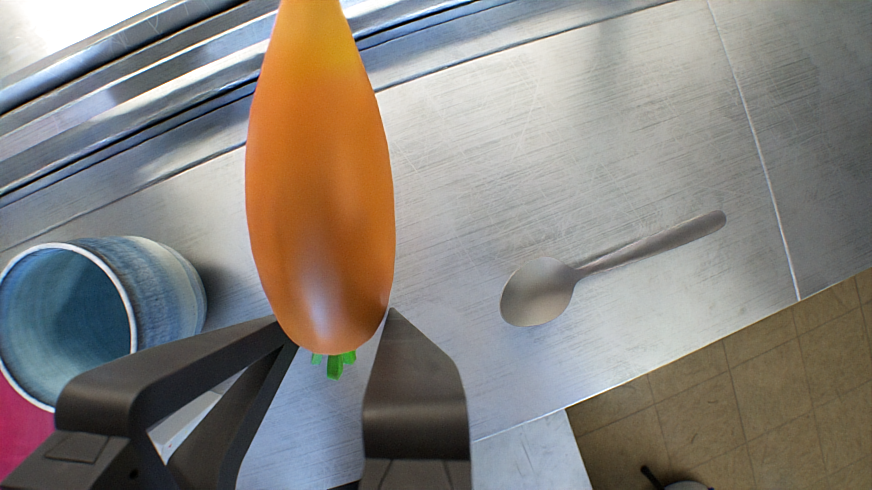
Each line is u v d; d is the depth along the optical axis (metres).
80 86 0.207
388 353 0.092
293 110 0.075
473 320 0.252
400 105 0.245
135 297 0.162
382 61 0.243
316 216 0.084
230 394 0.110
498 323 0.252
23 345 0.167
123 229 0.242
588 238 0.252
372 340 0.250
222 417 0.103
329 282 0.093
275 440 0.251
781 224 0.257
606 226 0.252
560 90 0.247
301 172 0.079
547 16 0.245
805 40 0.252
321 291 0.094
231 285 0.246
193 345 0.094
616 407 1.177
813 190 0.256
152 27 0.200
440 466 0.062
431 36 0.243
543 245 0.251
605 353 0.256
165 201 0.242
